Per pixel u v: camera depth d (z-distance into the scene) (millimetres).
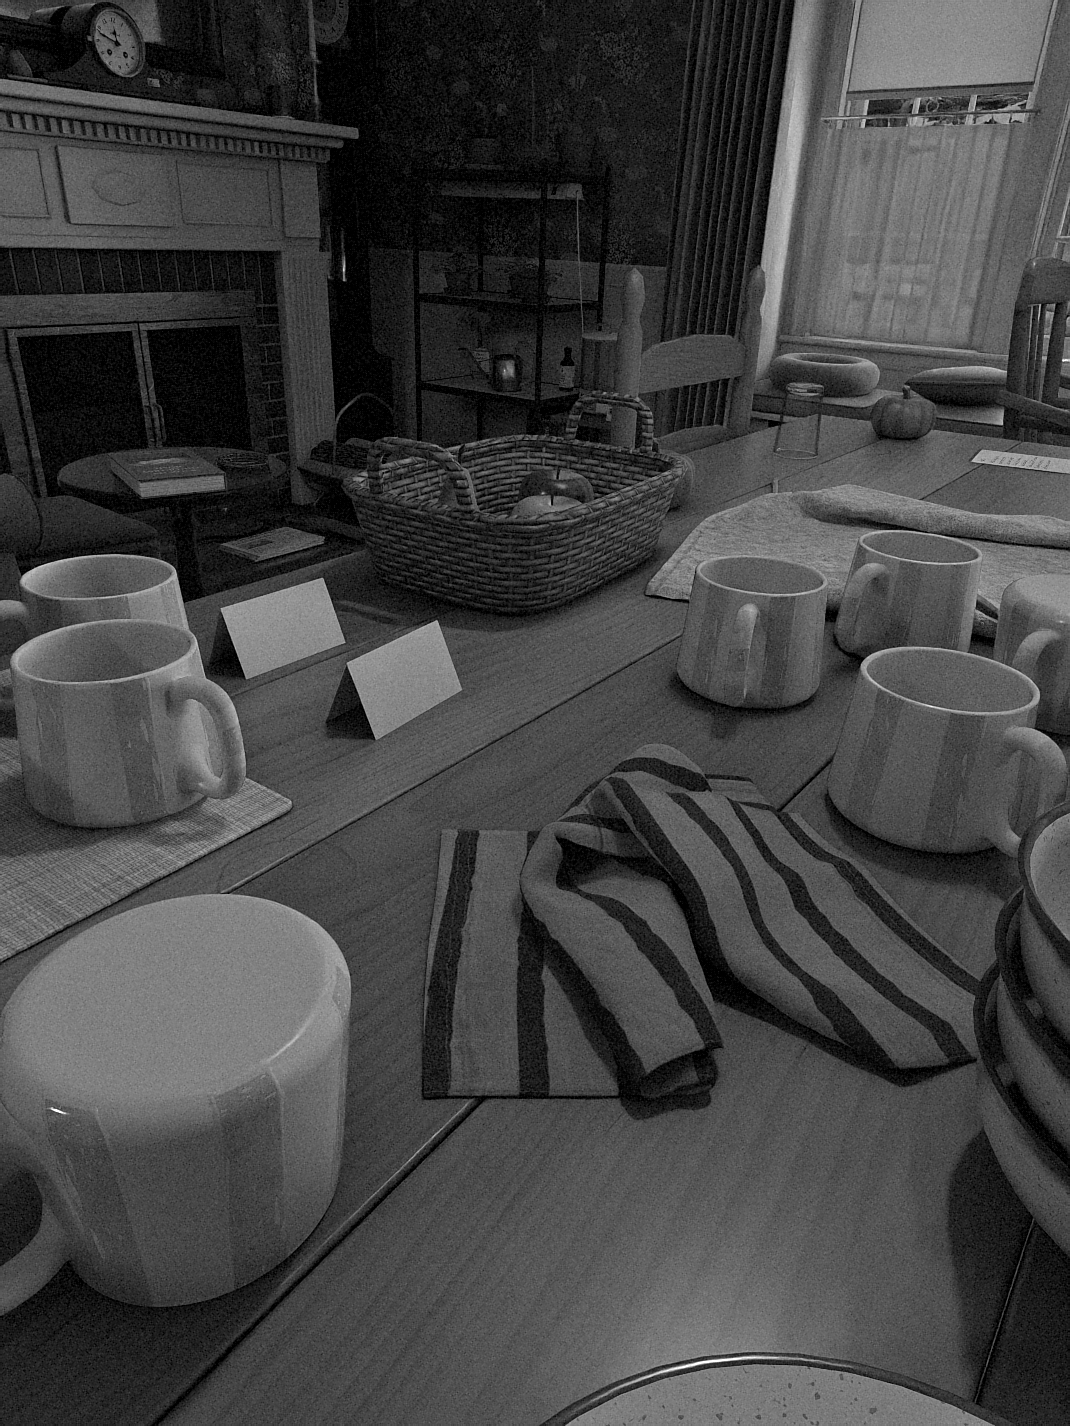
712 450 1424
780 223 3761
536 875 447
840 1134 352
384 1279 298
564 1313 291
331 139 3399
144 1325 285
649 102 3459
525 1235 312
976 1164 343
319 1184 304
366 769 569
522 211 3893
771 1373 242
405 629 765
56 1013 280
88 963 299
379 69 3941
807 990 397
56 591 628
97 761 481
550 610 814
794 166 3719
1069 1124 276
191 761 506
